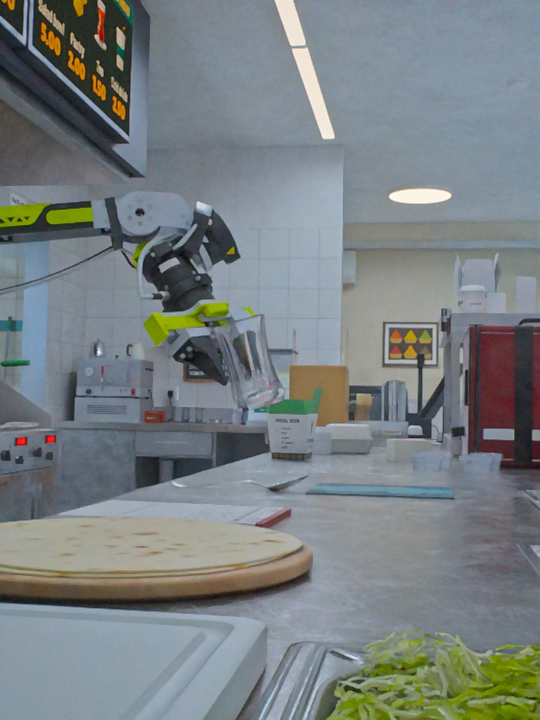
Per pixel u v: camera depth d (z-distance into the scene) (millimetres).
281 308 6104
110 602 553
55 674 339
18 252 6422
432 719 340
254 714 358
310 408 2091
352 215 8329
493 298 2455
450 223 8533
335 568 690
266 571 600
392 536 870
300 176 6131
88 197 6361
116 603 554
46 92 3002
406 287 8565
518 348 1984
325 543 816
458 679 419
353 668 421
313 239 6094
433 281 8529
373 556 750
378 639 481
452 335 2427
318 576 656
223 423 6086
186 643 387
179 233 1160
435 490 1352
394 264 8595
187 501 1145
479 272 2781
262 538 711
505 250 8440
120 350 6265
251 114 5502
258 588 596
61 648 375
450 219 8414
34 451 3783
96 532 725
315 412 2151
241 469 1736
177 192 6261
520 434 1974
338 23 4173
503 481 1578
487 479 1616
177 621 431
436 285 8522
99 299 6309
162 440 5590
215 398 6142
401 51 4484
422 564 716
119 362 5869
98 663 355
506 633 499
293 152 6148
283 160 6156
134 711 306
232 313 1162
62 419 5945
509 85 4841
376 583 634
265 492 1286
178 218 1140
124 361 5864
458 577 664
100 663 355
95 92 3290
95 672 343
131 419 5826
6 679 332
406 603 571
